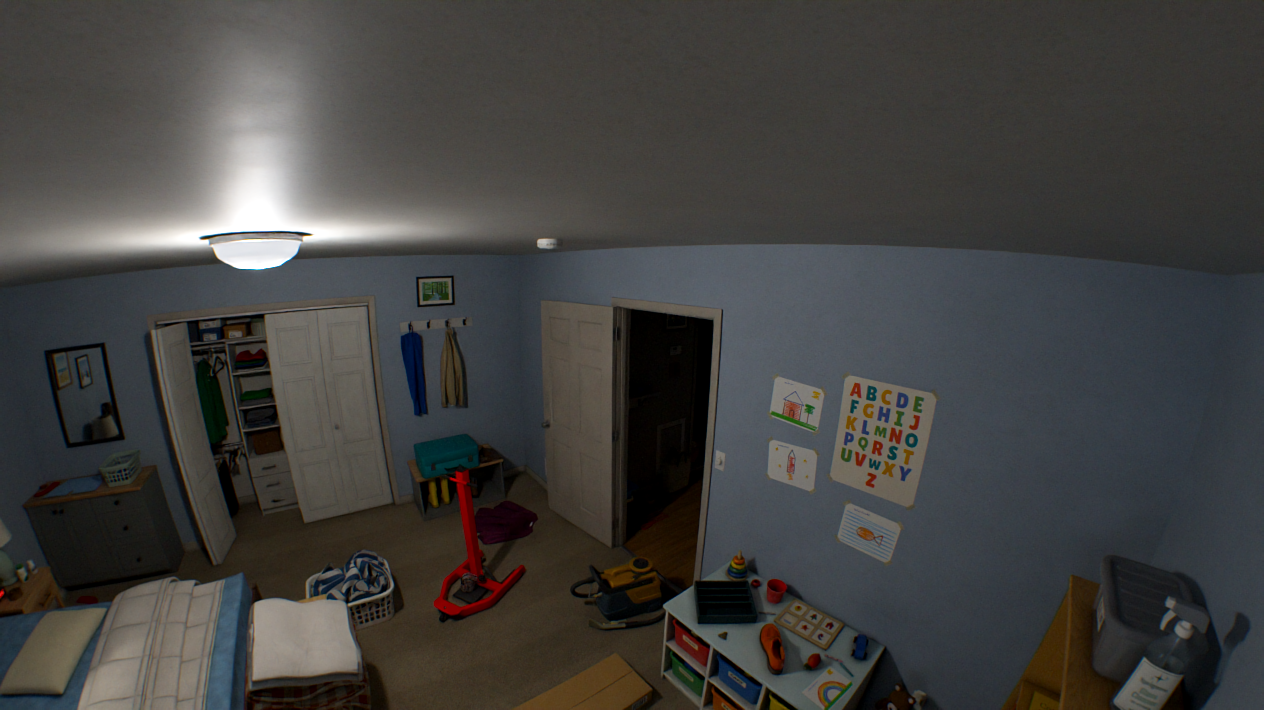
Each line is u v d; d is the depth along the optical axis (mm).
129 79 158
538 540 3483
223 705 1073
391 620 2402
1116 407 936
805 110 332
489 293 4128
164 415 2374
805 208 864
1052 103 214
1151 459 841
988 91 228
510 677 2100
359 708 1716
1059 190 410
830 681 1484
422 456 3506
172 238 900
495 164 557
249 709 1188
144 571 2042
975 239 1016
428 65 252
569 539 3522
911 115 303
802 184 634
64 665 794
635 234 1752
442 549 3240
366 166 506
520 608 2674
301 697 1241
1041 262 1096
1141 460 868
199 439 2543
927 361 1467
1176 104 145
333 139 379
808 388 1912
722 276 2242
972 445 1347
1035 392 1155
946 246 1301
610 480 3265
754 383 2160
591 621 2505
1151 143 207
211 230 880
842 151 437
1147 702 377
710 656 1802
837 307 1752
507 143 460
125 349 2124
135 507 2010
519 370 4495
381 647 2165
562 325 3411
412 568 2957
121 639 1065
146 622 1220
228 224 829
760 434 2162
